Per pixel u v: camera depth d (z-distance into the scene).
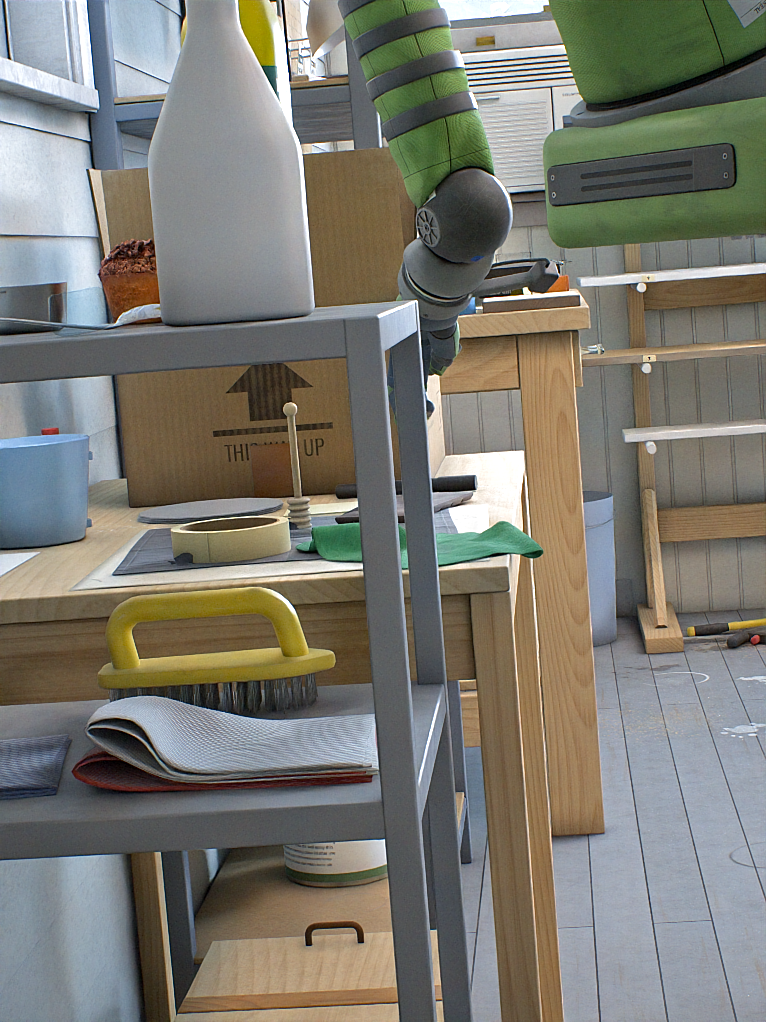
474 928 3.100
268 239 1.210
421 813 1.214
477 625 1.560
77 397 2.410
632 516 5.543
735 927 3.012
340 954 2.384
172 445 2.136
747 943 2.940
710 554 5.540
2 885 1.972
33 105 2.294
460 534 1.704
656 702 4.515
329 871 2.944
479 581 1.556
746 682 4.643
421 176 1.691
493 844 1.580
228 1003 2.250
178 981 2.690
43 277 2.291
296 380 2.117
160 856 2.528
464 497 1.954
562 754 3.531
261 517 1.751
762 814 3.584
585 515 5.132
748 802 3.666
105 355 1.161
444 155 1.688
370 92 1.706
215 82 1.205
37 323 1.278
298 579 1.568
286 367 2.116
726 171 1.257
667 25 1.315
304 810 1.184
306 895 2.920
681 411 5.500
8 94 2.190
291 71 4.508
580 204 1.380
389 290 2.098
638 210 1.332
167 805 1.211
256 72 1.213
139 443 2.138
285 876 3.019
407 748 1.174
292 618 1.444
